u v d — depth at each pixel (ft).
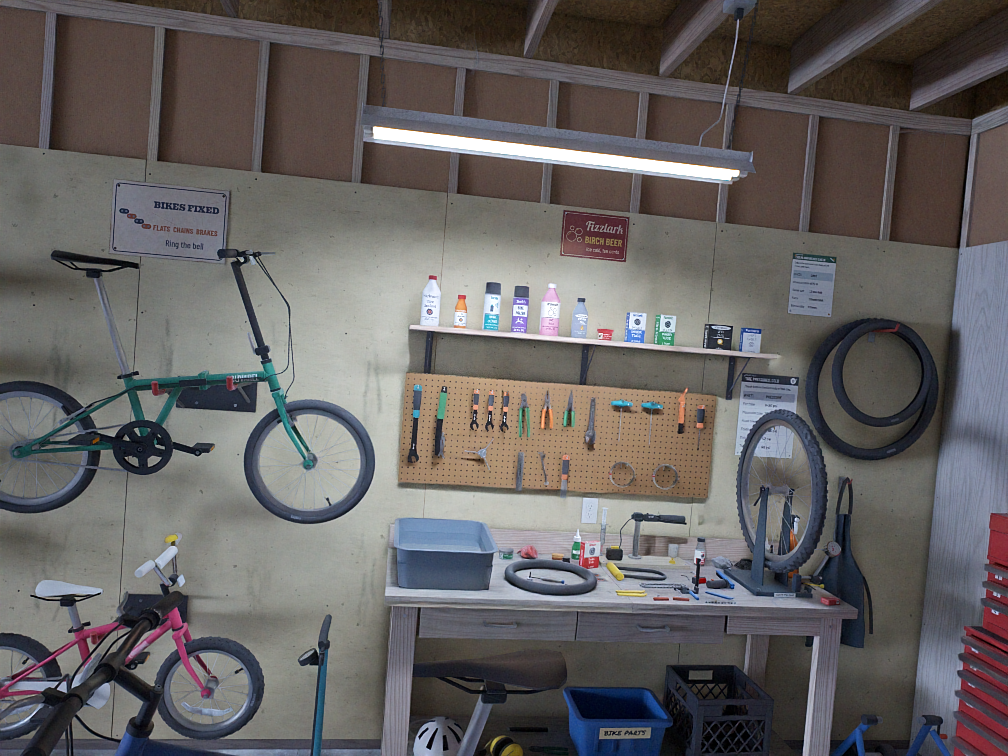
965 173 11.594
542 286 10.525
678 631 9.064
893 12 8.566
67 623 9.829
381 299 10.214
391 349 10.265
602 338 10.197
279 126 9.973
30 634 9.769
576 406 10.592
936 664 11.261
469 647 10.619
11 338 9.569
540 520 10.680
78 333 9.681
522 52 10.526
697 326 10.880
